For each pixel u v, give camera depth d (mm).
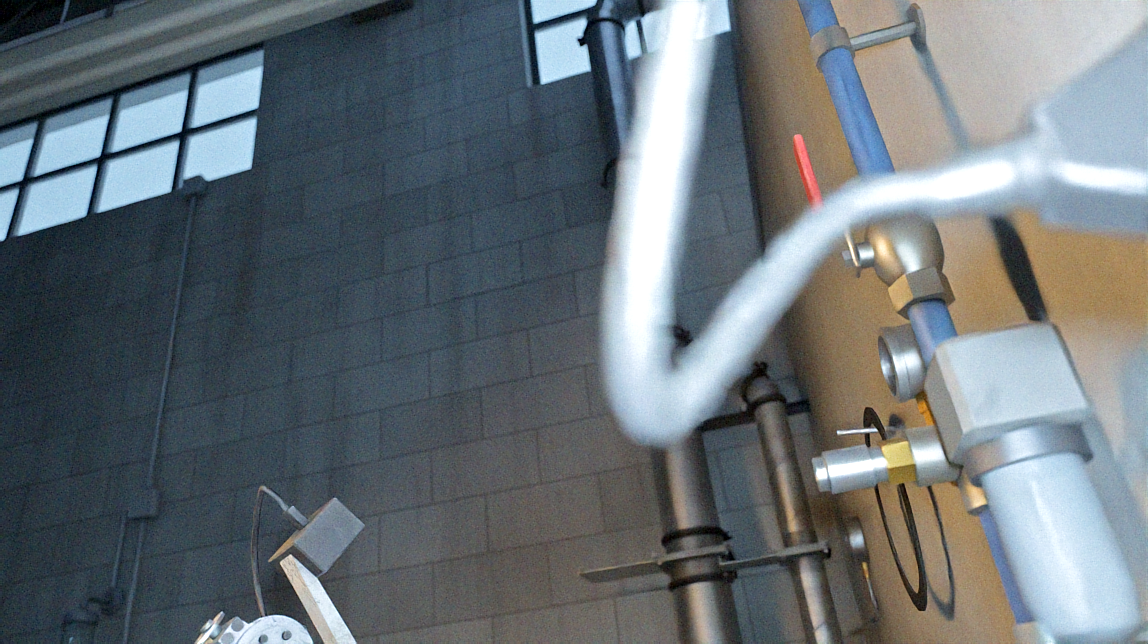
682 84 105
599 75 3003
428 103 3652
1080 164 131
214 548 2920
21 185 4393
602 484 2627
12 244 4021
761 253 2747
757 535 2423
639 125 106
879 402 1080
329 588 2727
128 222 3854
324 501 2882
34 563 3110
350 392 3062
